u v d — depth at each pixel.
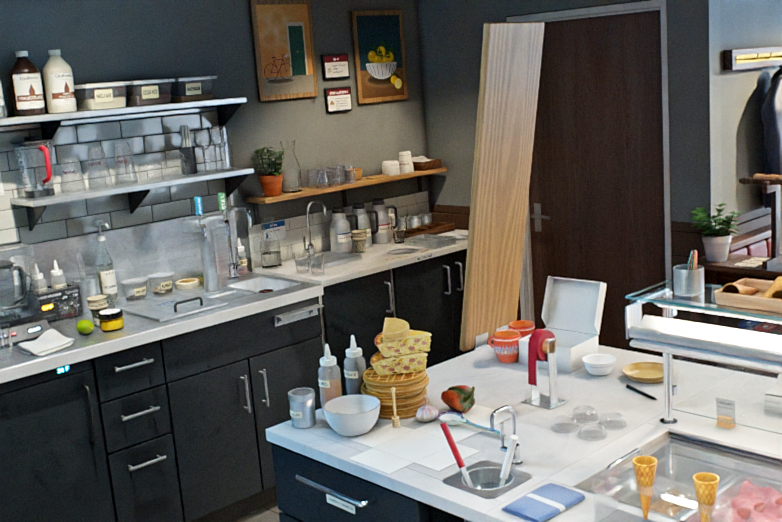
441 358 4.796
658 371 2.746
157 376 3.566
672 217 4.268
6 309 3.396
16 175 3.738
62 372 3.305
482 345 3.160
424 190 5.349
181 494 3.696
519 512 1.931
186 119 4.248
